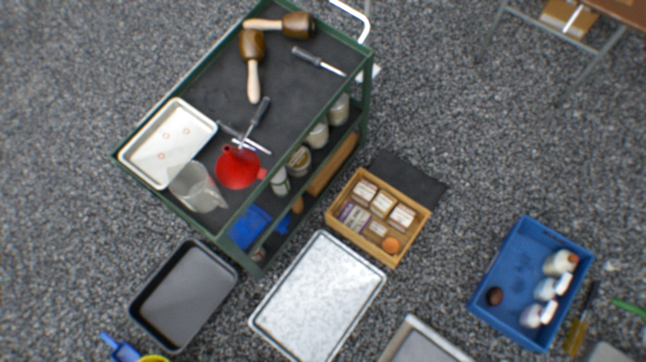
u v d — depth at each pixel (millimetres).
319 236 2132
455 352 1905
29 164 2326
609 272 2039
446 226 2136
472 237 2119
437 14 2566
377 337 1979
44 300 2086
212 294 2059
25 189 2284
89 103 2442
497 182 2204
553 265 1932
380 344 1971
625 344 1934
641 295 2000
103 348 2002
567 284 1809
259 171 1374
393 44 2507
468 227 2136
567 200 2161
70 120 2410
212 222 1326
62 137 2373
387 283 2059
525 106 2341
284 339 1982
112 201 2241
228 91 1479
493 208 2162
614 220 2123
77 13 2653
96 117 2411
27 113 2432
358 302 2024
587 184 2182
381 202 2060
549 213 2142
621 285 2022
